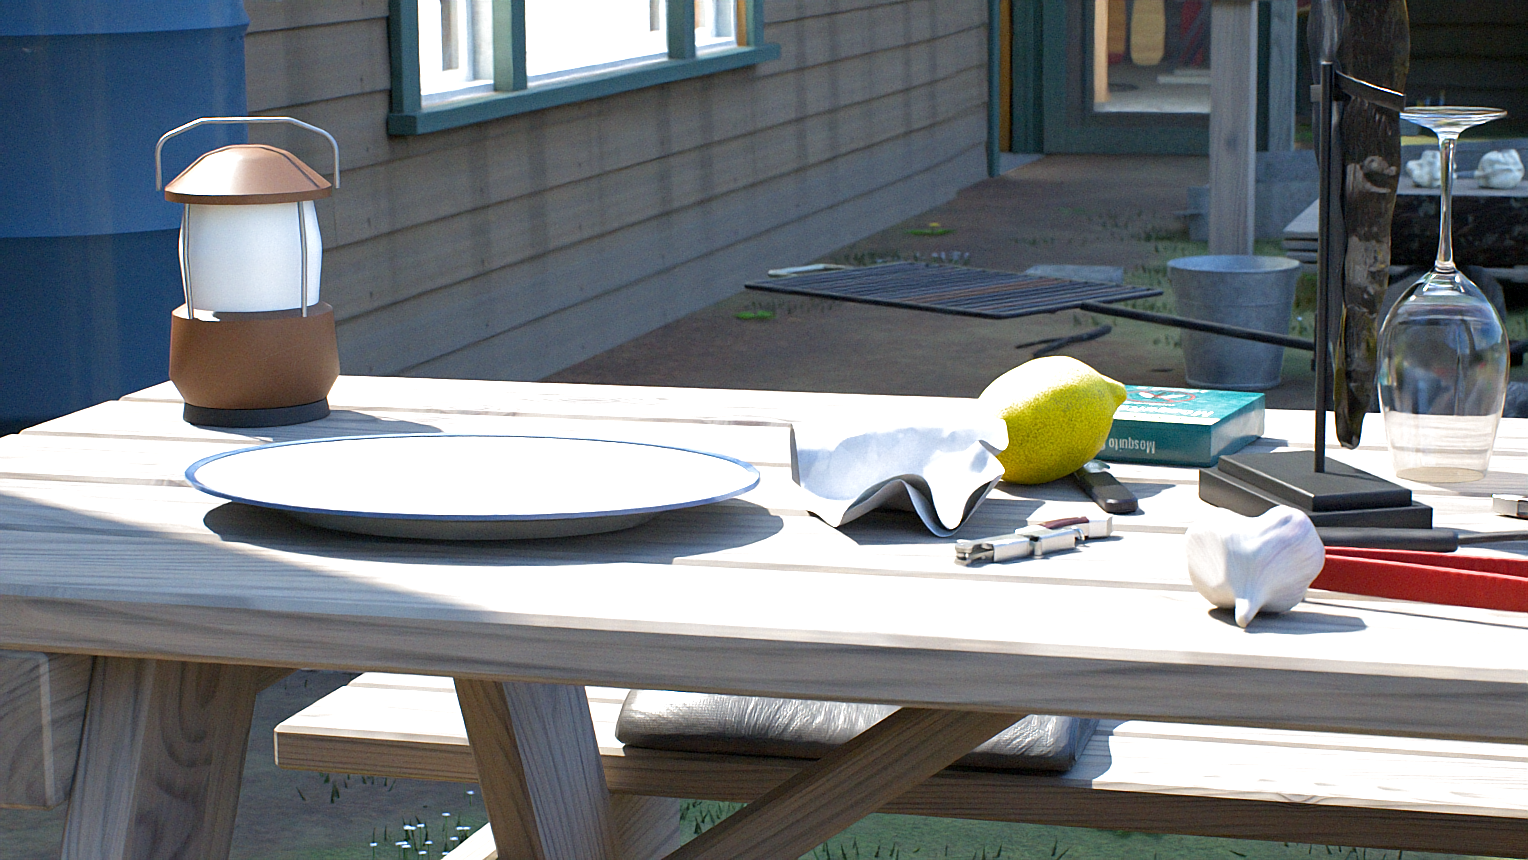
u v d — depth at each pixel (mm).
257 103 5813
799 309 8359
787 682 1648
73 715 1803
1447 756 2553
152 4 4589
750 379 7224
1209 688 1587
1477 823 2405
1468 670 1554
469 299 6853
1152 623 1651
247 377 2242
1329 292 1916
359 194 6278
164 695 1825
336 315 6180
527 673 1687
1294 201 9681
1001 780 2504
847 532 1884
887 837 3807
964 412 2291
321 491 1992
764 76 8901
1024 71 12724
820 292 5596
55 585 1764
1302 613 1669
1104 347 7650
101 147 4574
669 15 8099
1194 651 1591
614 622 1673
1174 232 10020
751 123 8768
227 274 2242
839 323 8095
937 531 1873
